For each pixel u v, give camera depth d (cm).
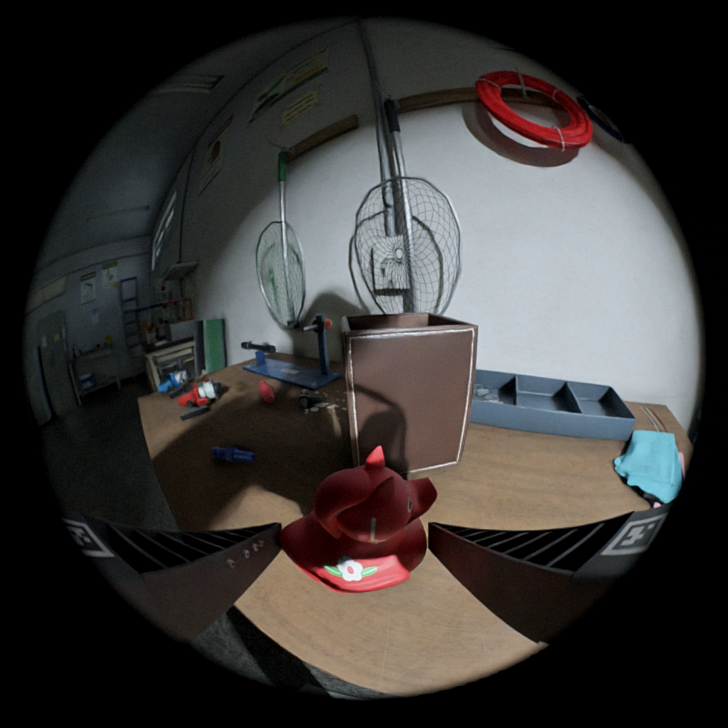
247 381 56.0
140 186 128.6
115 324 267.4
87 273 177.9
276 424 36.2
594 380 33.1
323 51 31.4
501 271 41.1
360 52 27.8
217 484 21.6
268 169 68.9
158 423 33.0
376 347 20.0
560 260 32.7
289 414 39.5
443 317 27.0
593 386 30.0
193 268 129.5
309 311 73.7
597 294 29.1
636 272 20.3
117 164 57.5
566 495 15.0
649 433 12.6
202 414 38.3
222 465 25.1
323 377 54.6
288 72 45.2
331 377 54.4
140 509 71.8
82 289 174.9
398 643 5.9
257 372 60.9
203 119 84.0
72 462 61.3
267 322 88.4
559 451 22.0
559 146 18.2
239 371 64.3
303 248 68.7
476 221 40.6
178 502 17.0
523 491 18.1
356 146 48.5
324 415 39.0
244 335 101.9
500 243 39.3
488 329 46.1
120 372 285.8
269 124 62.2
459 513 17.8
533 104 17.0
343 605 9.6
